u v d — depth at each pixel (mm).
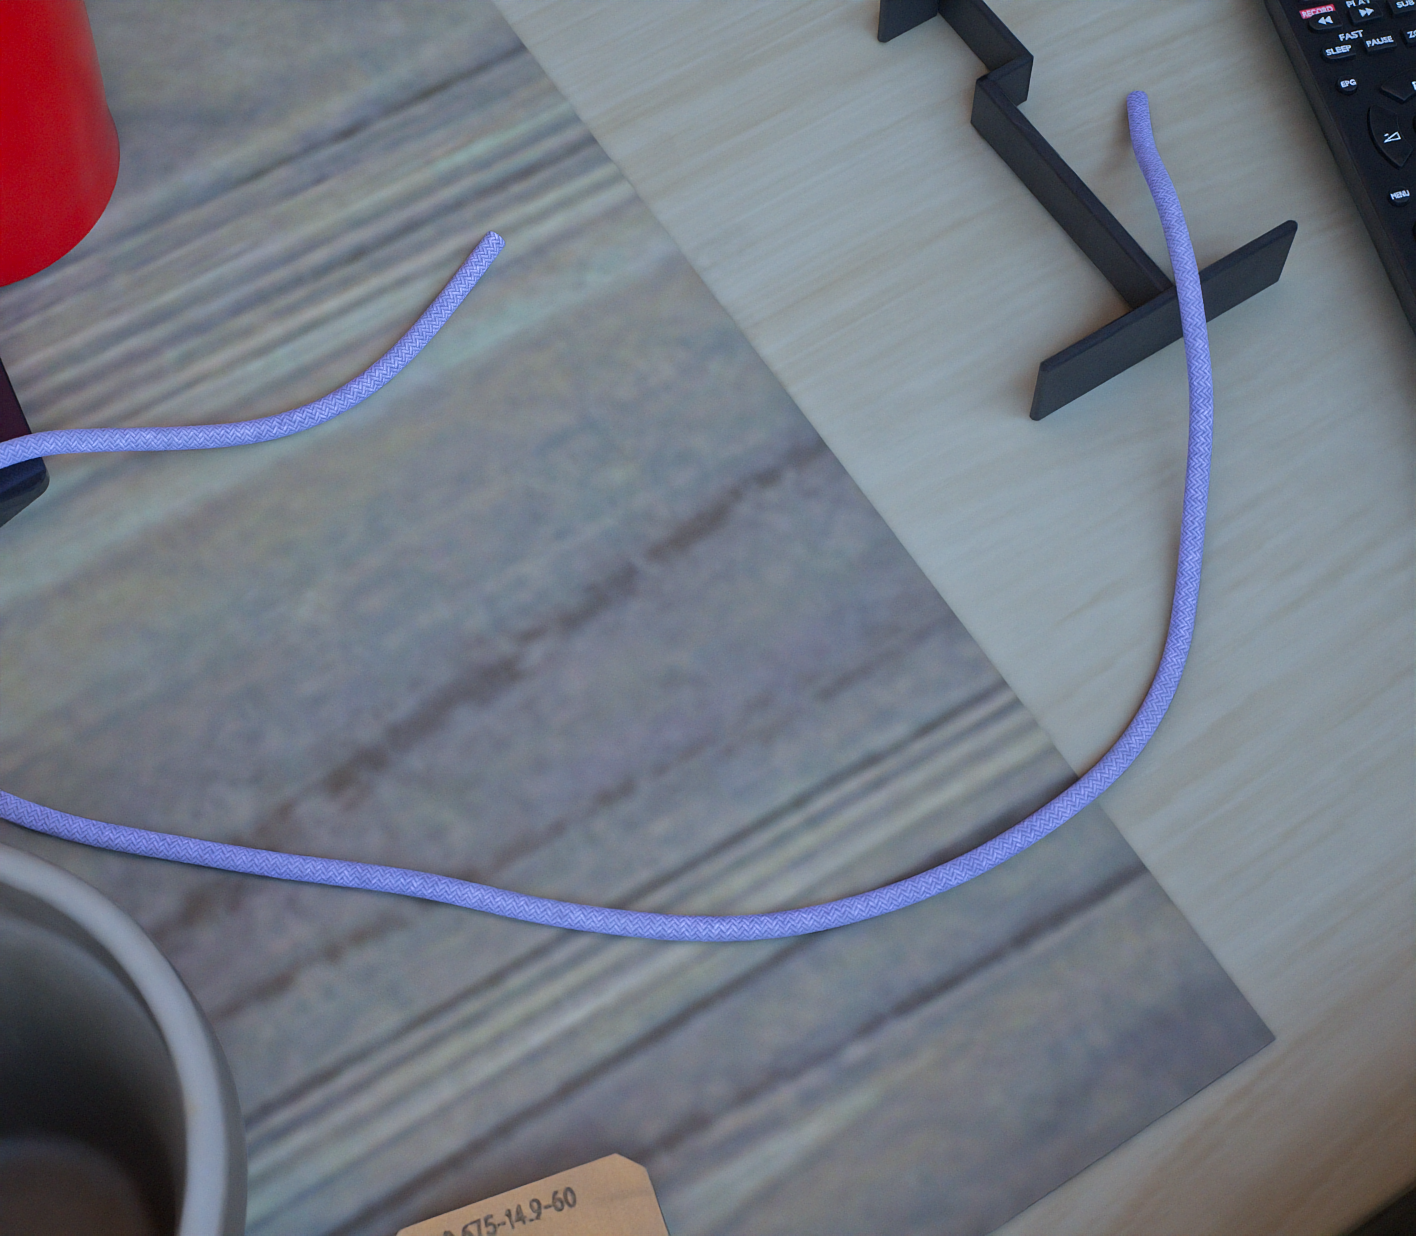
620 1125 433
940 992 444
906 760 464
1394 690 472
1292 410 500
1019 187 526
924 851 456
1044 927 449
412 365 504
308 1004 443
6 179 479
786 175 527
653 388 502
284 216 521
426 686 472
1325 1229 426
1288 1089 437
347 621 478
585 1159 430
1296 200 524
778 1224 425
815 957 447
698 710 469
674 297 512
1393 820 460
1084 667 475
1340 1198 428
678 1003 443
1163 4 548
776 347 508
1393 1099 436
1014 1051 439
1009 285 514
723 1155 431
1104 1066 438
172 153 528
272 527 487
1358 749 467
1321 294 513
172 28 544
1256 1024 441
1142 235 520
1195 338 480
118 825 459
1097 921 450
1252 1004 444
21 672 473
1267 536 487
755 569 483
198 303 511
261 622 478
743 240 520
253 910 451
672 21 546
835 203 524
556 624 477
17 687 472
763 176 527
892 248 519
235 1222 340
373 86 536
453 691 471
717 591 481
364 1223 425
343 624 478
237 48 541
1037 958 447
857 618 478
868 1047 439
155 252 517
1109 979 445
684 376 503
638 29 545
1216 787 463
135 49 541
